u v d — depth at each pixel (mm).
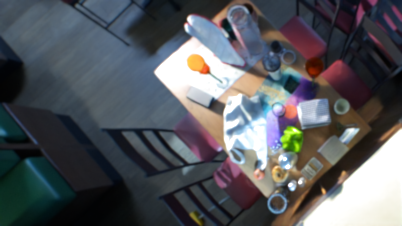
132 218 1583
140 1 1669
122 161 1606
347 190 604
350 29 1135
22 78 1650
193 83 871
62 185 1214
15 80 1650
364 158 707
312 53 1134
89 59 1651
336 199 614
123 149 779
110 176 1516
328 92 861
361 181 575
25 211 1137
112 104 1629
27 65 1655
